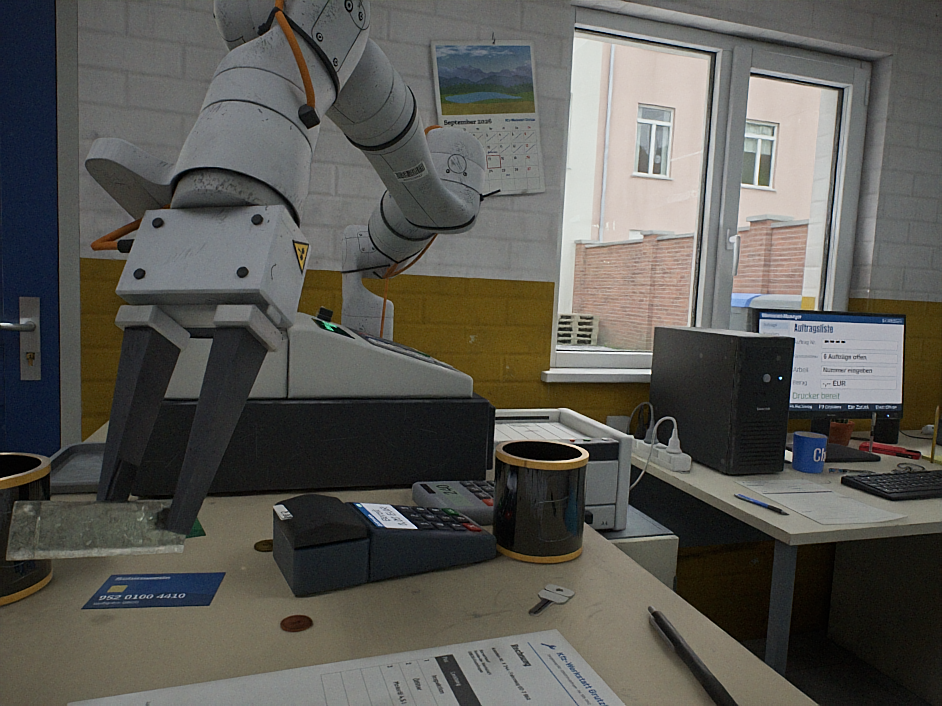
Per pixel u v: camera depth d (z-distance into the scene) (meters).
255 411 0.695
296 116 0.389
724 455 1.649
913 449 2.062
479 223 1.840
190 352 0.680
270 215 0.348
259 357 0.344
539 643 0.433
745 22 2.023
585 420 1.698
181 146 1.601
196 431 0.310
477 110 1.796
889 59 2.211
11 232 1.520
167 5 1.562
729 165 2.119
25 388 1.560
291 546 0.485
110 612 0.450
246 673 0.388
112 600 0.465
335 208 1.722
